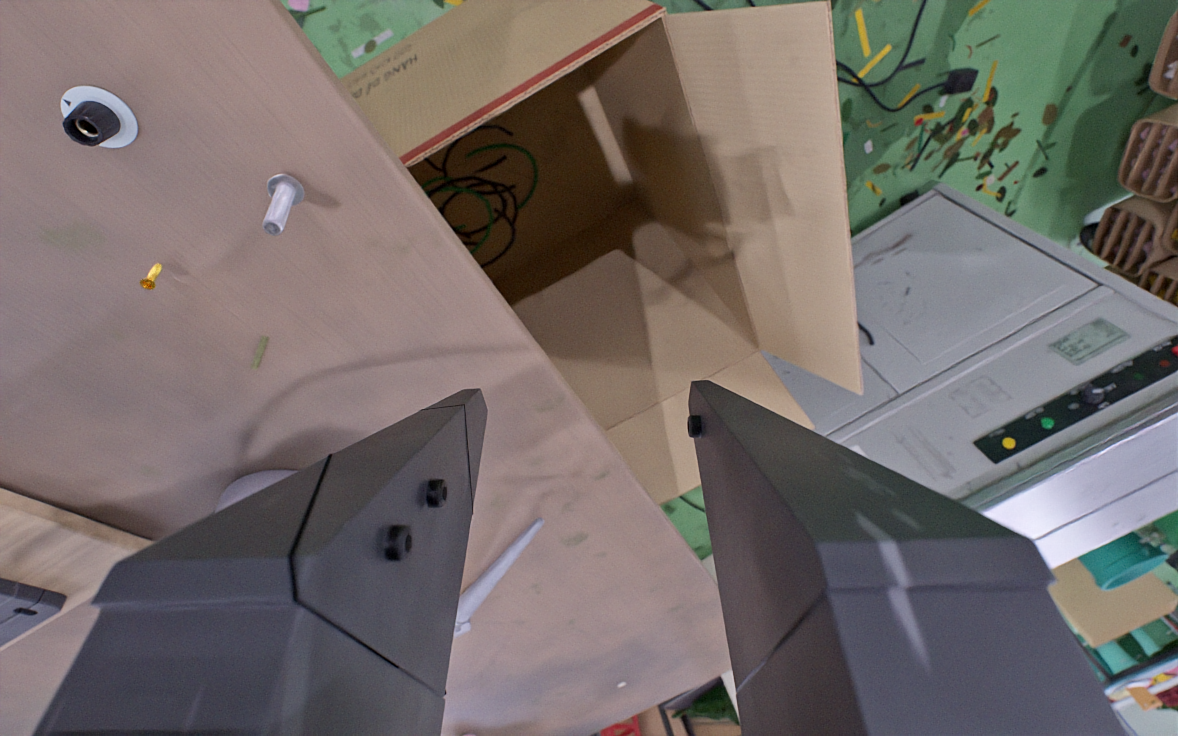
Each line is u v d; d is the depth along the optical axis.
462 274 0.324
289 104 0.244
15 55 0.209
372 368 0.351
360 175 0.272
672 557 0.654
